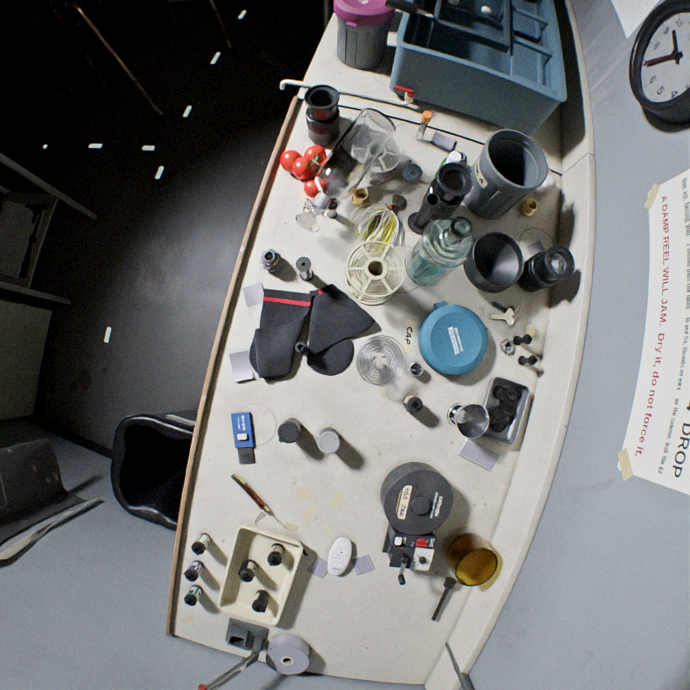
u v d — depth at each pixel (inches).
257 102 60.87
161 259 59.66
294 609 22.91
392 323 23.69
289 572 22.77
